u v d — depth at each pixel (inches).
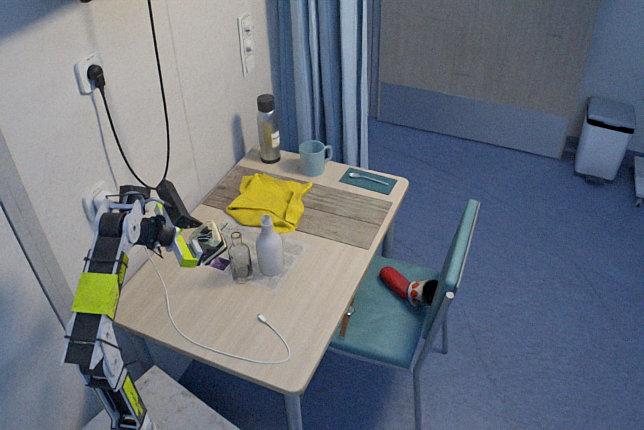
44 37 42.09
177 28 58.52
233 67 71.75
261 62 78.56
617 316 88.97
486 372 82.03
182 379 78.93
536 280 96.63
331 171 74.89
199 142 68.77
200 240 45.44
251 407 78.67
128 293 58.24
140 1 51.77
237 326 54.60
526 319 89.78
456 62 122.29
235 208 68.71
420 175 122.47
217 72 68.47
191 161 68.14
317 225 66.13
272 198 69.47
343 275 59.79
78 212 51.35
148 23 53.85
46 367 50.77
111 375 35.39
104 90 50.60
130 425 40.83
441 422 75.74
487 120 127.90
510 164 125.13
